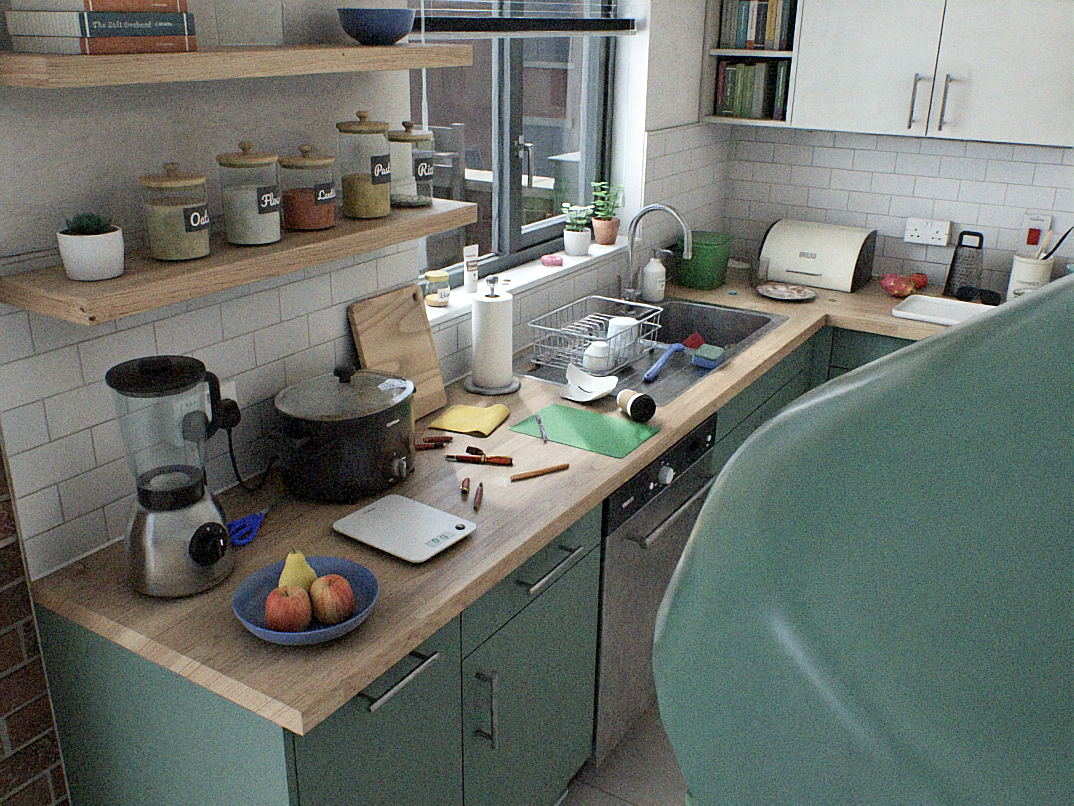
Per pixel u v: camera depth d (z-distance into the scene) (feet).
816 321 10.364
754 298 11.165
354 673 4.747
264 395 6.669
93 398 5.561
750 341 9.632
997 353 0.833
